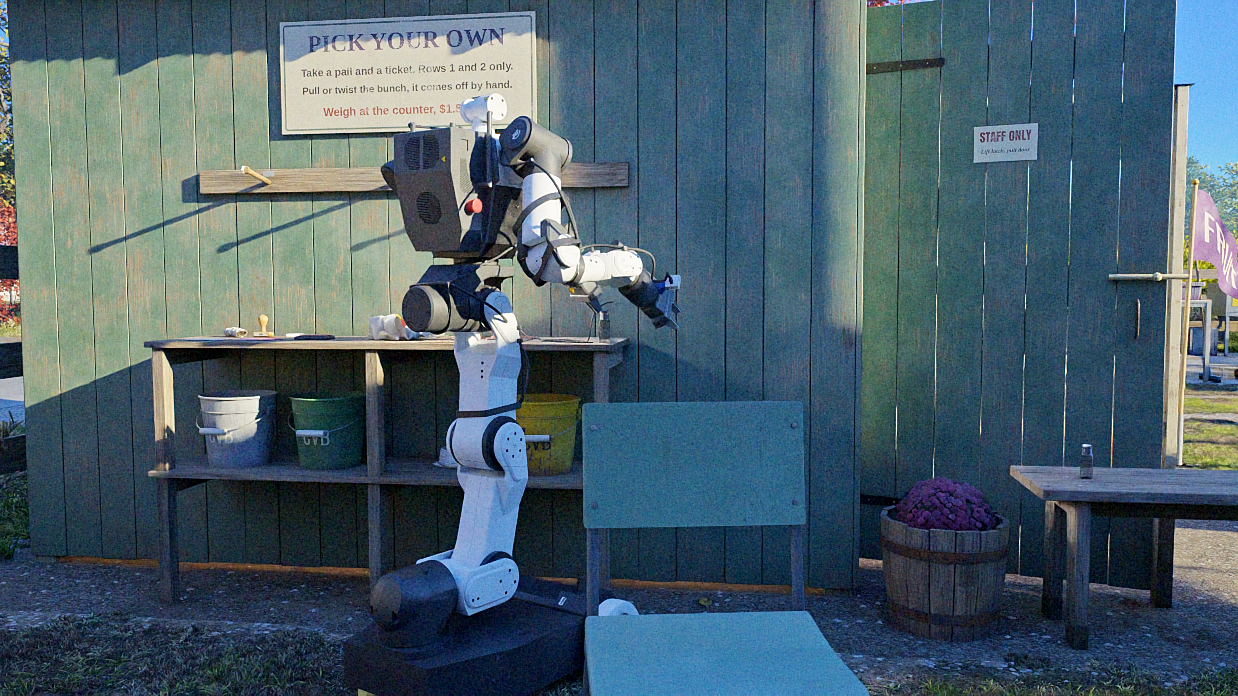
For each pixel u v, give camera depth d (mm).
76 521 3646
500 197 2413
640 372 3299
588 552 1791
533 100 3277
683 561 3320
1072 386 3295
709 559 3306
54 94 3546
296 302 3463
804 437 3234
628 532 3342
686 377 3277
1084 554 2779
